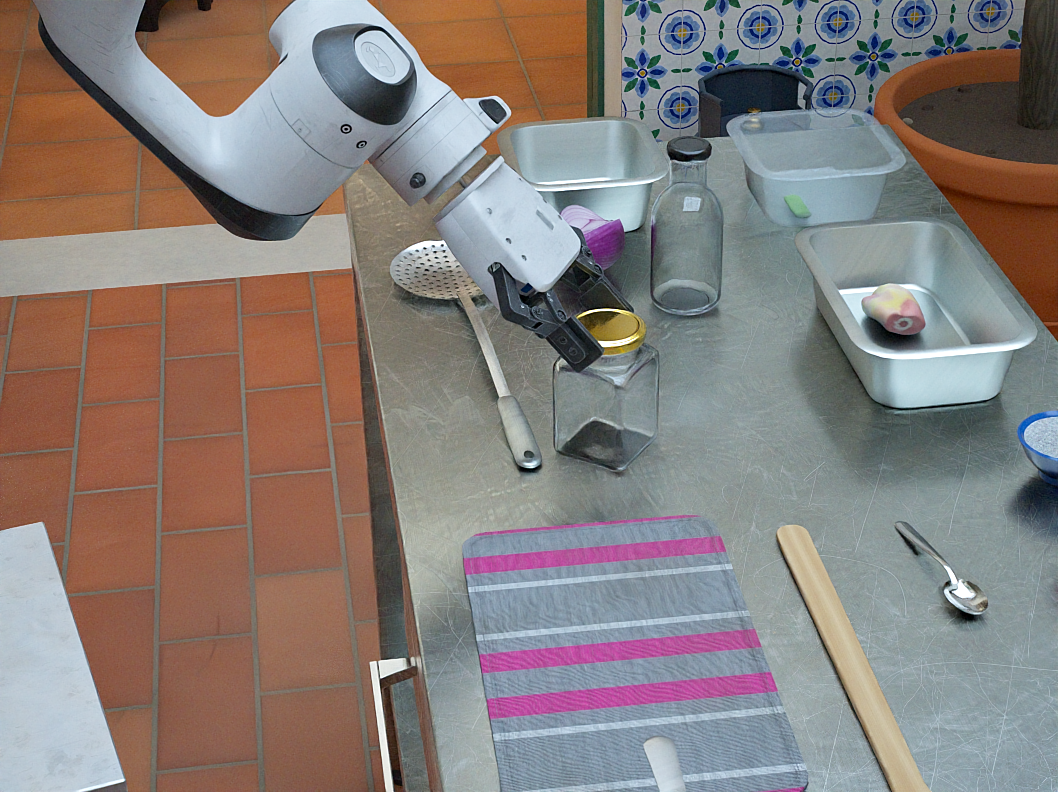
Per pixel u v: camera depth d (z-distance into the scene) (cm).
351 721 269.7
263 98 148.3
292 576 298.9
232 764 262.6
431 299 190.3
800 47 376.4
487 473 163.7
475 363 179.5
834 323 180.9
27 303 376.2
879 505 158.7
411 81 150.3
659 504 159.3
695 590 148.7
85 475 324.0
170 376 351.4
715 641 143.4
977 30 380.1
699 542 154.1
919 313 180.6
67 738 155.6
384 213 207.0
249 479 322.2
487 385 176.1
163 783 259.6
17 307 374.9
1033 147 328.1
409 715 239.6
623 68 373.2
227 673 279.1
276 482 321.3
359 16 154.2
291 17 153.2
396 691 243.6
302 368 353.1
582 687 139.1
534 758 132.8
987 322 177.1
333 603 292.9
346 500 316.4
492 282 157.0
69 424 337.9
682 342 182.2
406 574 152.6
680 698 137.9
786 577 150.5
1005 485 160.9
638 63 373.1
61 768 152.6
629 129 209.9
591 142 211.2
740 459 164.9
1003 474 162.3
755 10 371.3
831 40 376.6
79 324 368.7
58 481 322.6
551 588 149.2
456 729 136.0
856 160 216.6
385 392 175.3
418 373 178.1
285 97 146.6
